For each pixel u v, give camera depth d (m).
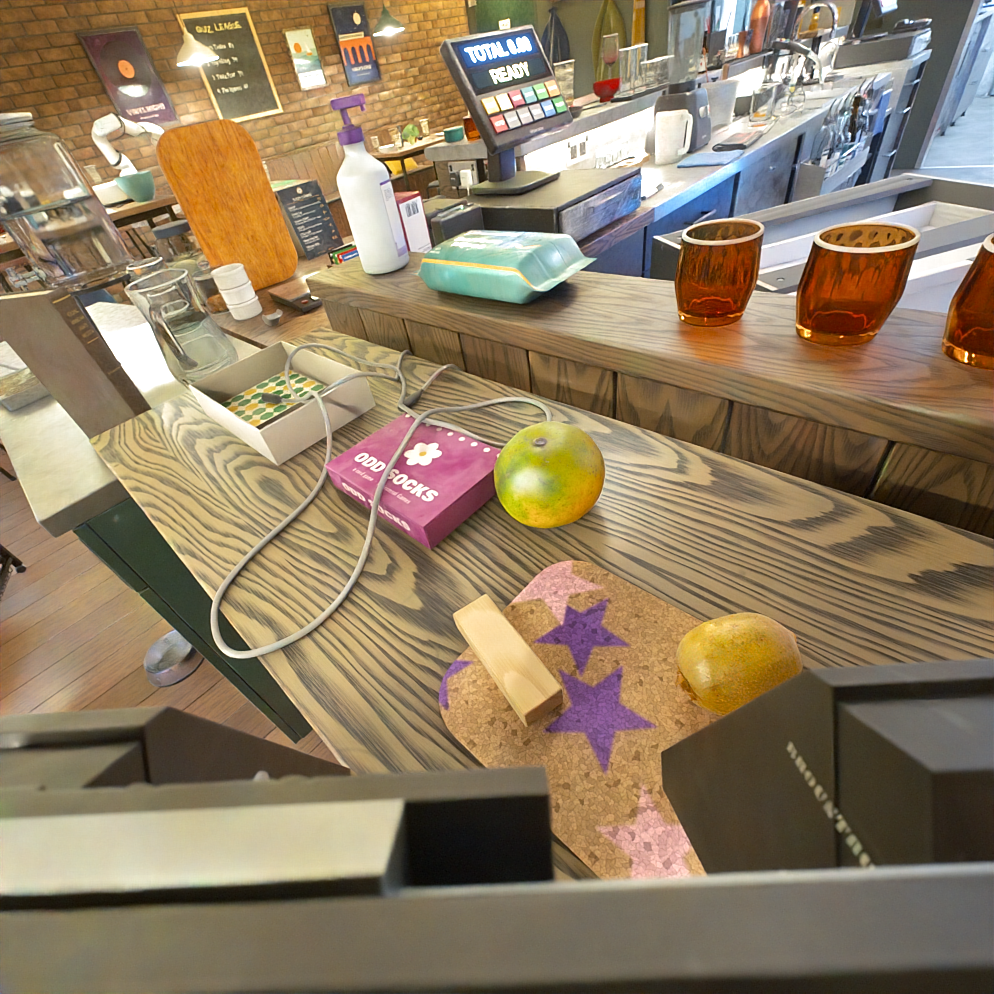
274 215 1.411
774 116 2.010
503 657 0.262
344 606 0.330
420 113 5.969
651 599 0.291
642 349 0.427
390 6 5.290
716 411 0.426
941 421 0.307
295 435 0.473
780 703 0.074
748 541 0.316
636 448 0.404
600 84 2.013
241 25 4.435
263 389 0.587
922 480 0.345
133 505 0.729
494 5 5.661
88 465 0.744
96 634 1.696
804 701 0.068
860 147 2.453
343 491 0.418
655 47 4.851
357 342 0.673
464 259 0.549
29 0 3.535
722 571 0.302
